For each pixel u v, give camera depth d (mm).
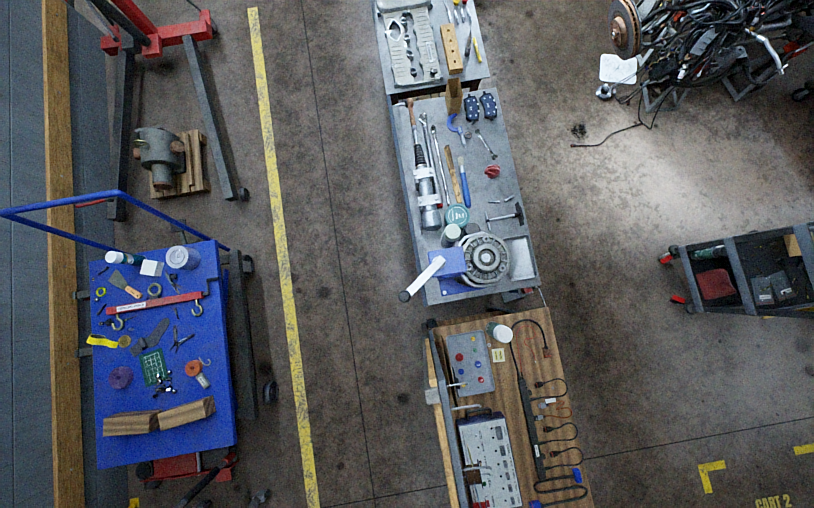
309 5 2630
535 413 1364
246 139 2484
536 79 2516
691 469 2133
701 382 2204
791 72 2495
